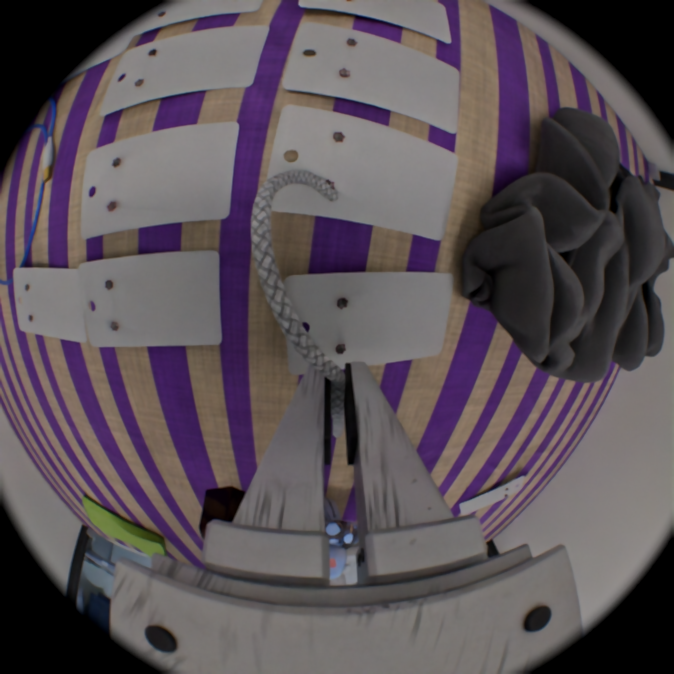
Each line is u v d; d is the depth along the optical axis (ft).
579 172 0.242
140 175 0.271
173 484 0.593
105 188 0.251
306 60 0.227
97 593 1.043
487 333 0.521
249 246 0.383
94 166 0.221
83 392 0.427
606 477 0.697
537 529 1.024
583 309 0.364
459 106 0.314
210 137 0.286
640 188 0.204
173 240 0.353
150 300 0.366
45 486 0.562
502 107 0.311
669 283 0.448
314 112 0.276
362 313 0.430
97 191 0.246
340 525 0.551
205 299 0.399
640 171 0.359
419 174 0.358
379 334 0.456
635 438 0.591
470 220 0.413
